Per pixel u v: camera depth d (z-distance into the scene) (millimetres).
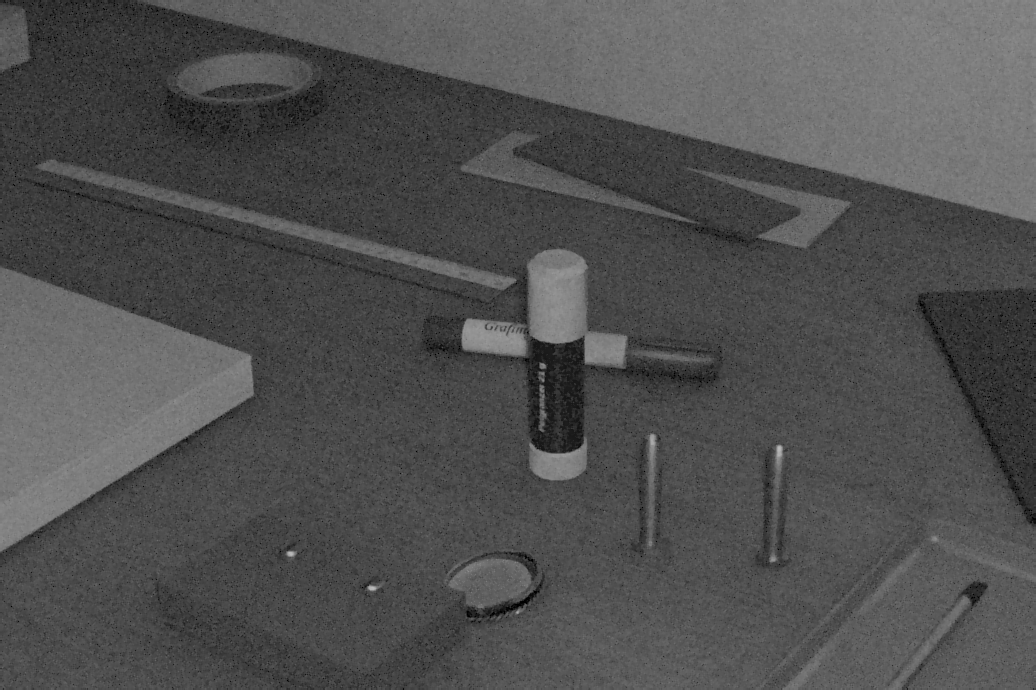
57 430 869
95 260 1068
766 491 866
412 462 889
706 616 788
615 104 1232
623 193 1124
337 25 1337
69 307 969
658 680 754
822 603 795
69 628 785
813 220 1094
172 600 776
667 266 1054
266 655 755
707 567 817
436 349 979
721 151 1185
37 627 786
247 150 1194
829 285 1034
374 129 1220
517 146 1177
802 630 780
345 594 769
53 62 1326
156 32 1373
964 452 891
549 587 806
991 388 930
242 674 759
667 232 1090
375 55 1328
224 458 894
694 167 1165
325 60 1323
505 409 928
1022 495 851
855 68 1128
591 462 888
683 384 947
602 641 775
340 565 786
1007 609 785
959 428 909
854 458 888
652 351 946
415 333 993
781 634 777
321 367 965
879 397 934
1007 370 945
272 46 1347
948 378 949
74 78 1300
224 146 1200
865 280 1038
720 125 1195
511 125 1223
